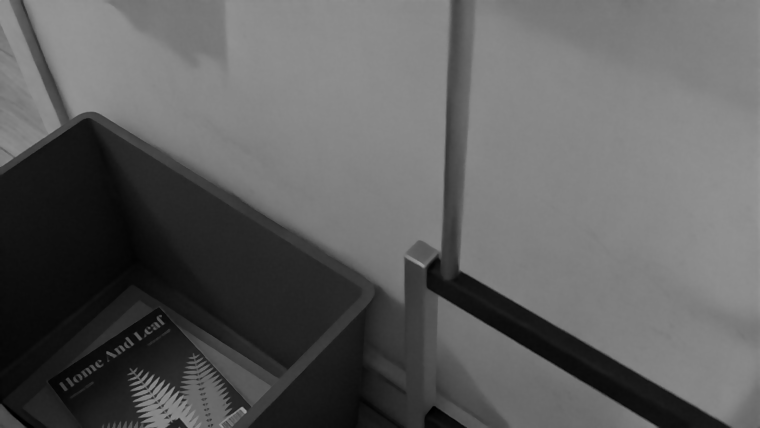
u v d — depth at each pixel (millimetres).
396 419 1315
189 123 1188
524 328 694
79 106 1409
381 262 1081
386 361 1237
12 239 1300
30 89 1454
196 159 1245
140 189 1346
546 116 738
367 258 1098
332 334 1035
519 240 870
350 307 1060
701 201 686
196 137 1201
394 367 1230
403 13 774
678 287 763
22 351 1410
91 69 1287
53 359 1394
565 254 837
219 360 1374
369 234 1057
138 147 1265
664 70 631
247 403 1315
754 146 622
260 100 1028
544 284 889
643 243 758
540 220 829
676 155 673
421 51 790
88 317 1462
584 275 838
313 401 1110
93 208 1403
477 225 901
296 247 1129
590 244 804
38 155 1274
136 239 1478
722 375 798
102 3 1134
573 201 782
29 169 1272
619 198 742
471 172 852
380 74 849
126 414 1309
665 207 714
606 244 790
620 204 746
